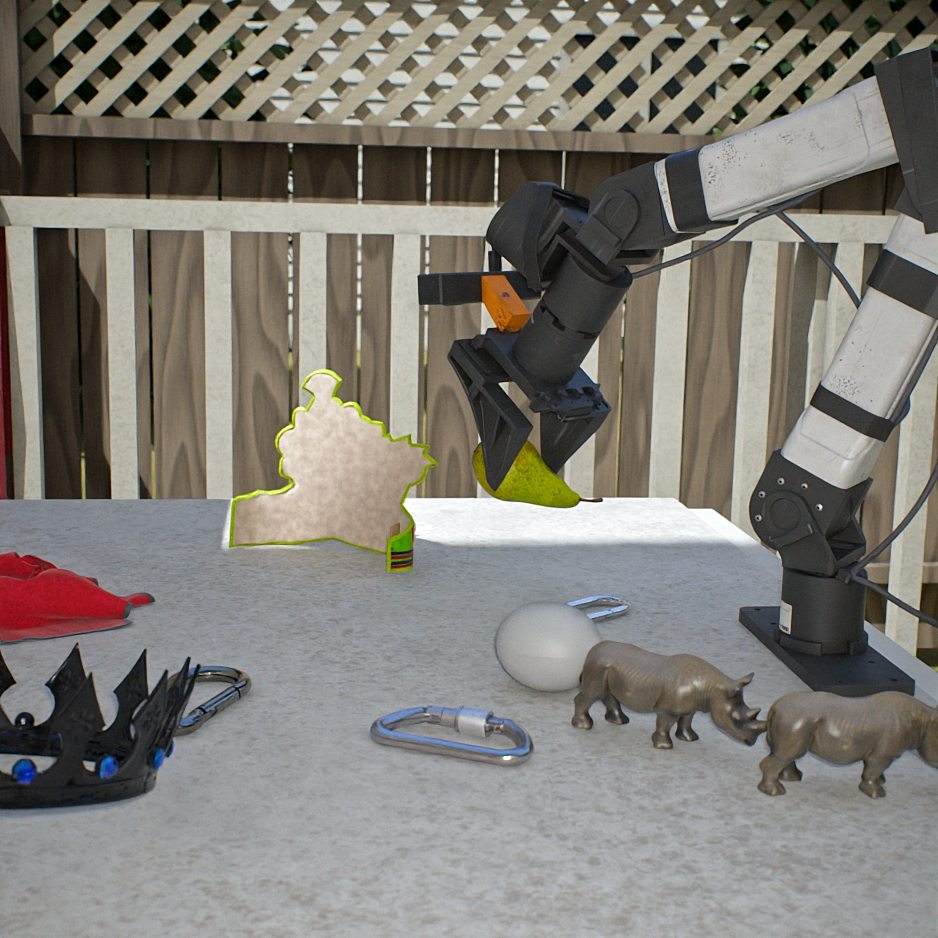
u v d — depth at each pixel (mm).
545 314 1163
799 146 1031
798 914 693
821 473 1045
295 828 775
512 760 862
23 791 694
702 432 3234
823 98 3129
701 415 3227
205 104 2944
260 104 2959
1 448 1873
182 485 3085
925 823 800
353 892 705
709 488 3260
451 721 916
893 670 1034
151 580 1273
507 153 3060
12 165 2871
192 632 1122
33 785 696
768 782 832
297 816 790
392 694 990
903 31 3137
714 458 3249
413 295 1929
